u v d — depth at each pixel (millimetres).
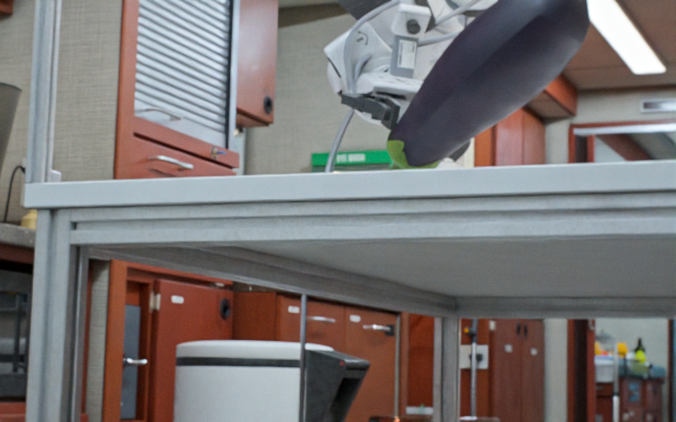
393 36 1663
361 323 4444
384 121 1549
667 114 6827
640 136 8236
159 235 1435
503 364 6114
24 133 3162
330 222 1378
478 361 5978
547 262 1969
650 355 9469
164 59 3663
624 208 1268
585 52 6241
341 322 4288
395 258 1964
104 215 1462
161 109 3546
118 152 3066
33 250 2818
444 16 1751
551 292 2555
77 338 1484
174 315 3609
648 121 6844
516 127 6434
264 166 5024
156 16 3631
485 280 2315
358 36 1683
